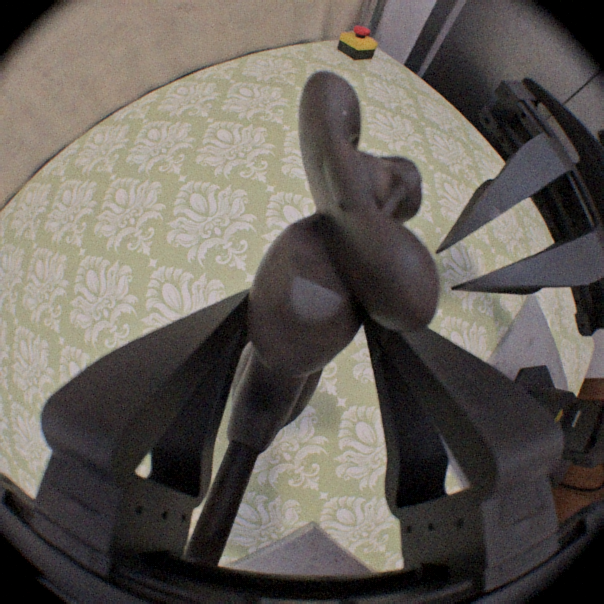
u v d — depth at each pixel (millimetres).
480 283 77
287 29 359
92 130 313
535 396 267
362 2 332
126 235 288
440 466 56
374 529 252
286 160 334
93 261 276
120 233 287
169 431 60
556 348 326
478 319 325
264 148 335
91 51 182
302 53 405
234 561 218
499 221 371
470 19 316
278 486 254
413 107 403
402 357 61
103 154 306
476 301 330
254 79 368
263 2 269
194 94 347
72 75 195
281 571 213
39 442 212
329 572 218
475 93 517
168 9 198
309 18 350
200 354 54
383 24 504
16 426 207
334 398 283
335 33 420
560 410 215
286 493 253
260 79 369
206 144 326
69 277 267
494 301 336
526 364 309
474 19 307
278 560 217
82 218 284
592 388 332
